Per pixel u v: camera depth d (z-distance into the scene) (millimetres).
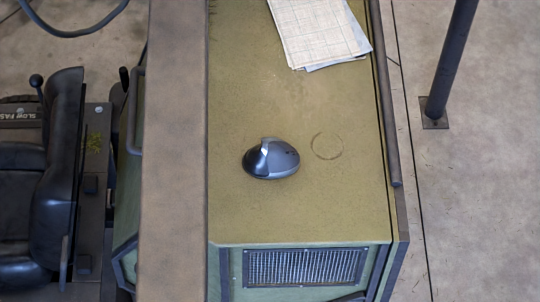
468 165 3311
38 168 2470
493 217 3200
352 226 1819
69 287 2428
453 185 3265
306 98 1980
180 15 1389
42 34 3589
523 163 3321
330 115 1958
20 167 2469
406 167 3301
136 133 2206
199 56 1348
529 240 3155
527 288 3058
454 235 3159
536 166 3316
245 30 2076
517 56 3584
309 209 1837
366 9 2123
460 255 3119
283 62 2030
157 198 1221
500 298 3037
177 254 1178
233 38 2063
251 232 1807
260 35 2070
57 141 2088
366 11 2121
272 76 2009
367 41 2050
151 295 1147
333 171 1885
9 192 2429
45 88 2227
